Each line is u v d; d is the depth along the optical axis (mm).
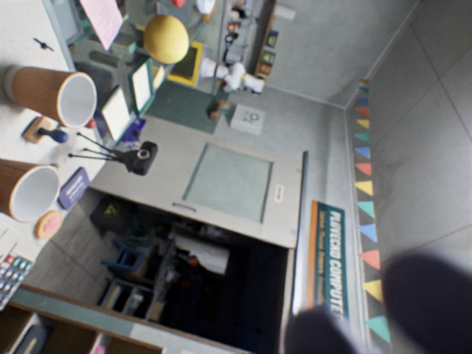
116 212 2688
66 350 1529
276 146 2908
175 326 6847
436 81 1965
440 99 1866
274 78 3472
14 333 1534
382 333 1395
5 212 386
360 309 1965
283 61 3259
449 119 1727
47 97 411
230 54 3071
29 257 575
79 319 1640
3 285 518
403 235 1829
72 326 1602
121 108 809
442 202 1586
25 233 572
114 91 744
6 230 449
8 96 436
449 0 2100
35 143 504
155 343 1634
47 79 413
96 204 2713
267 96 3458
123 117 840
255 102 3331
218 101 3052
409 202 1867
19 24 420
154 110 2911
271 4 2797
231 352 1676
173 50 808
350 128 3316
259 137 2948
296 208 2390
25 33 434
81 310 1670
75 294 2847
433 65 2056
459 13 1937
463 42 1809
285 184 2539
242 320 6399
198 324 6967
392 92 2554
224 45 2891
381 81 2855
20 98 426
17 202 449
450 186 1563
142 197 2180
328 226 2379
